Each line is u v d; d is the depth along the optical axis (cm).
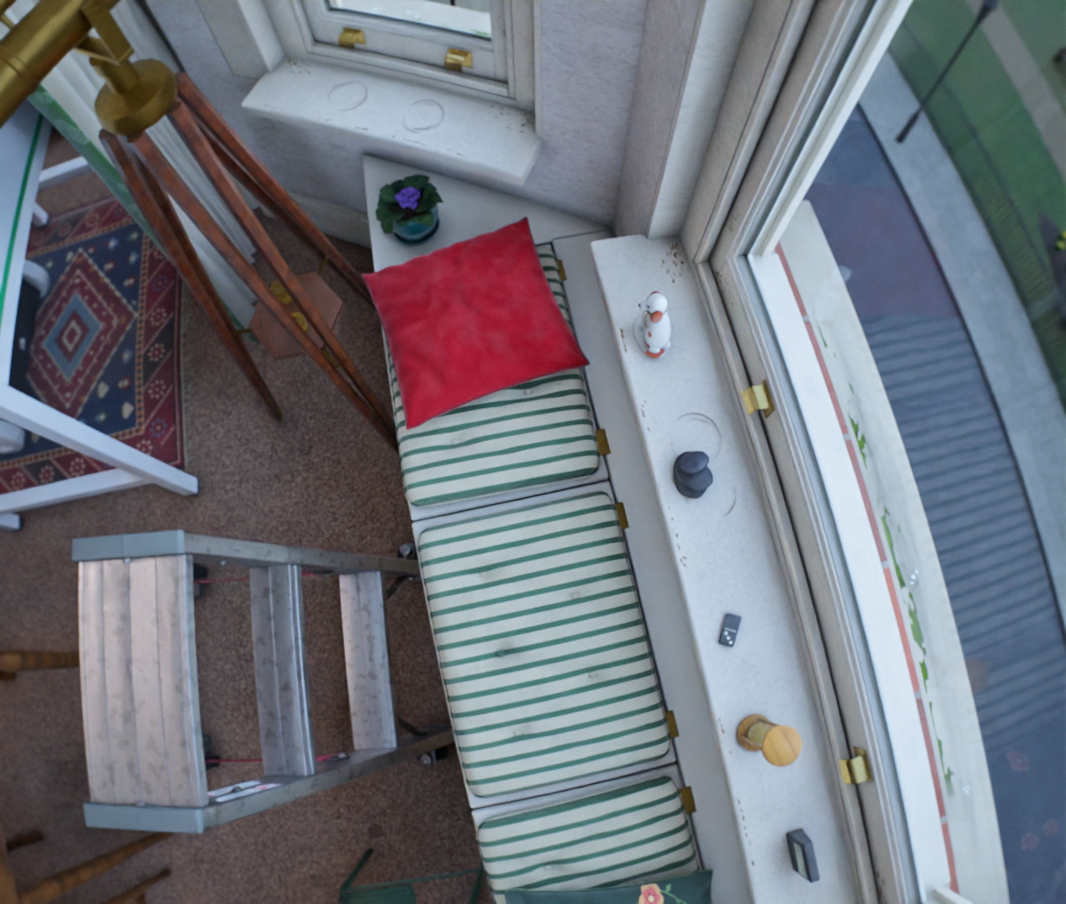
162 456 163.5
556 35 91.2
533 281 116.8
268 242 86.9
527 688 106.0
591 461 118.2
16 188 93.2
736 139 78.9
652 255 110.2
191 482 157.3
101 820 71.8
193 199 73.4
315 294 121.4
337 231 179.1
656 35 80.3
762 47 65.1
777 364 94.2
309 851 139.2
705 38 68.2
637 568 117.3
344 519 161.6
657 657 113.2
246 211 80.5
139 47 114.1
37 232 182.2
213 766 138.5
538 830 100.4
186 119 65.0
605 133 109.1
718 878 102.7
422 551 113.4
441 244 133.5
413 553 151.5
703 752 108.8
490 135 116.3
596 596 111.0
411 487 115.9
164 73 61.4
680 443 101.5
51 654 113.9
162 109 62.1
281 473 164.1
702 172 93.5
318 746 146.4
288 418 168.1
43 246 180.7
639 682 108.1
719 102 79.8
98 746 76.3
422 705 150.3
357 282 138.9
